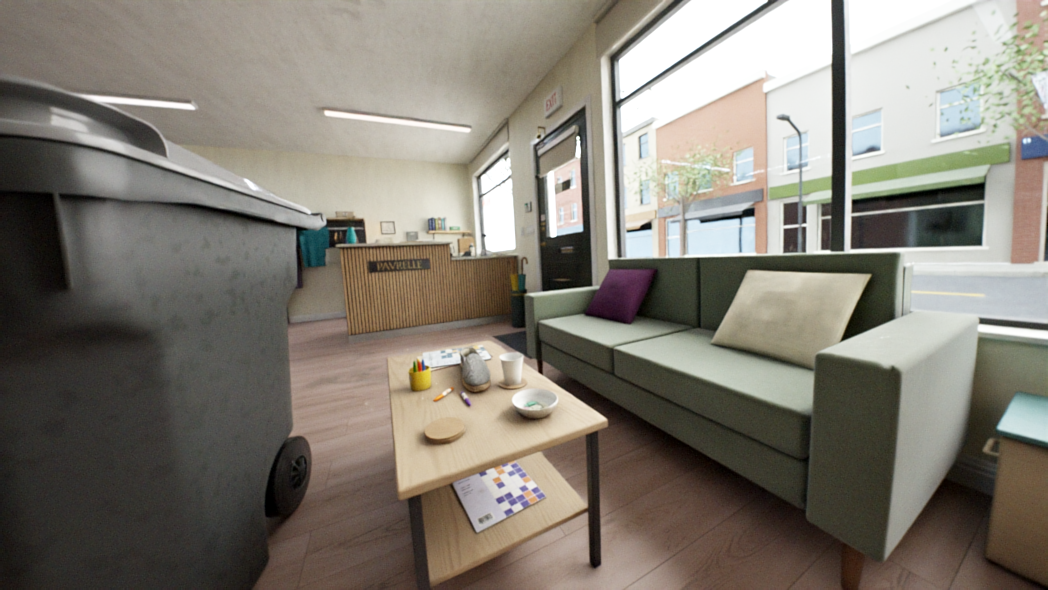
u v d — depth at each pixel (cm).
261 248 85.9
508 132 404.0
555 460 124.1
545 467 96.2
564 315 206.2
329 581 78.9
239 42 236.3
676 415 106.6
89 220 44.7
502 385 98.5
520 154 378.7
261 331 85.0
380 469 123.7
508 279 408.6
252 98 316.6
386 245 335.1
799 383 87.0
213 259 68.3
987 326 93.3
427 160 552.9
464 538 72.4
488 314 398.3
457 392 96.1
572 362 165.1
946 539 77.9
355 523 97.5
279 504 94.3
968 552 73.7
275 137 415.3
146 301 52.8
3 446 42.2
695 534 87.2
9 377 42.5
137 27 211.0
